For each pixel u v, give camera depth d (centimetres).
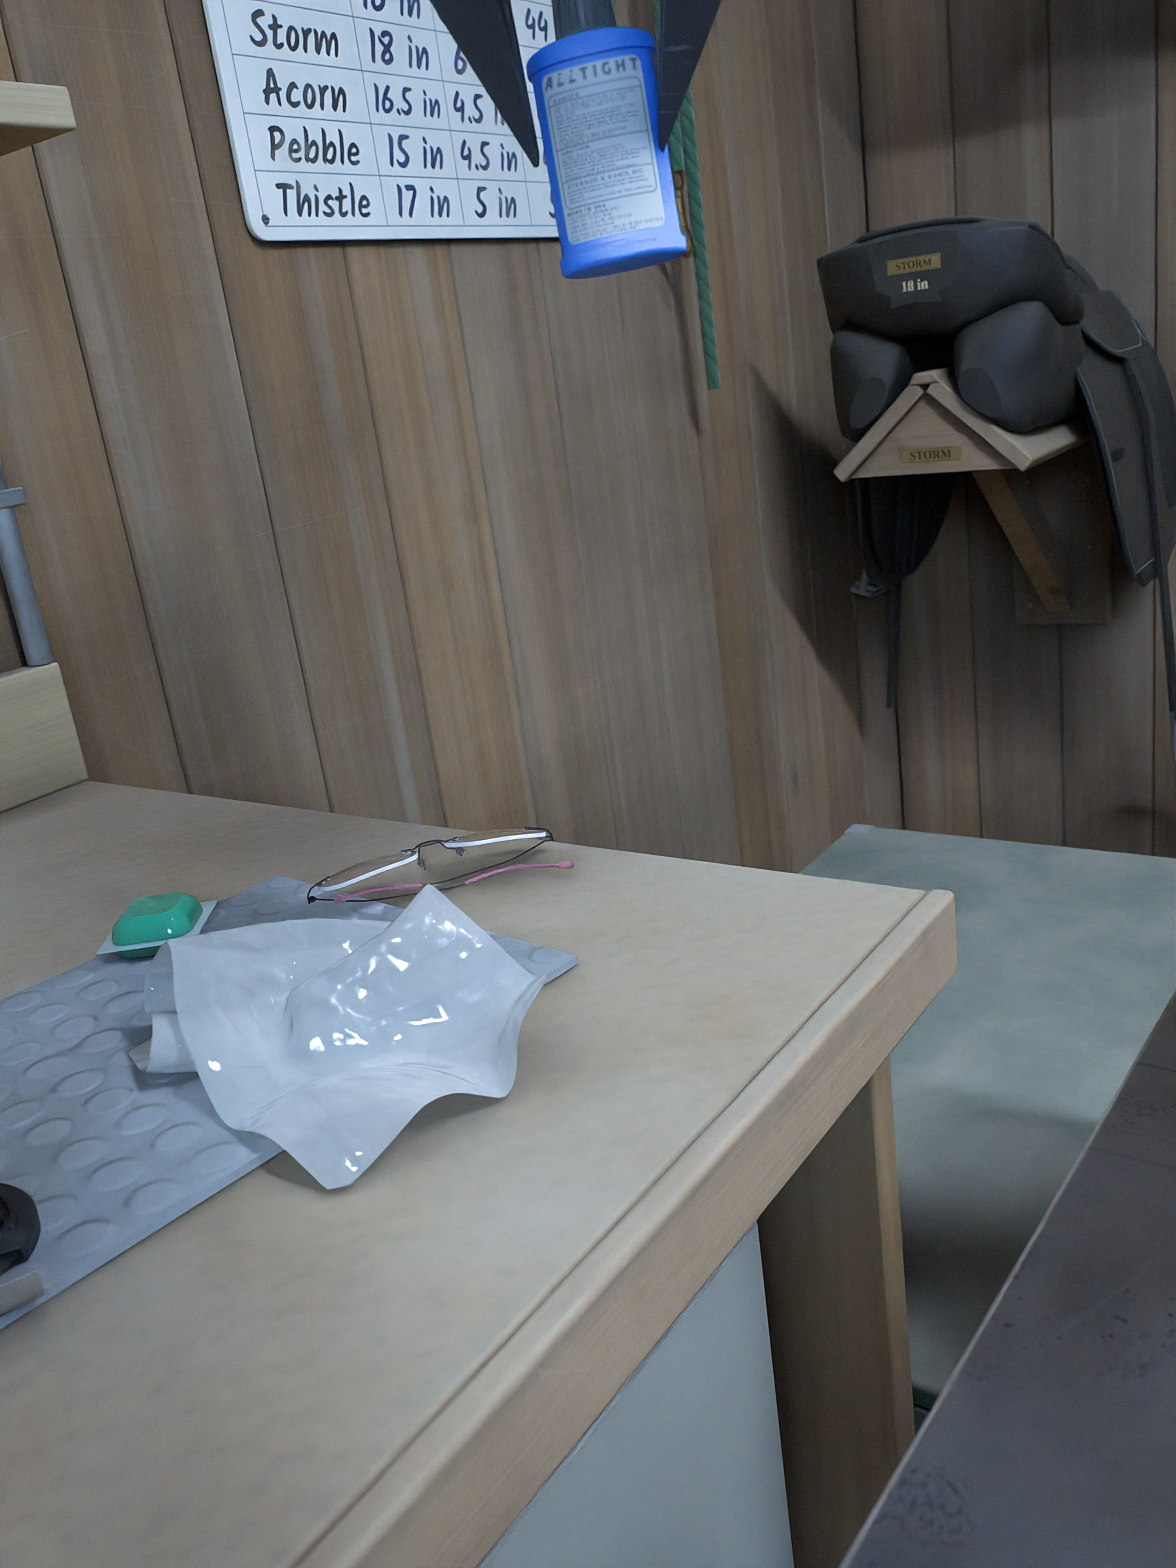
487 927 60.6
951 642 214.6
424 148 119.9
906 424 152.6
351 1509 30.1
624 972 54.4
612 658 152.6
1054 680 206.8
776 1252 67.0
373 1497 30.3
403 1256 38.6
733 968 53.5
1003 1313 28.7
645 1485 57.9
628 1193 40.1
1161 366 182.1
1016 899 138.1
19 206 89.6
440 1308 36.3
